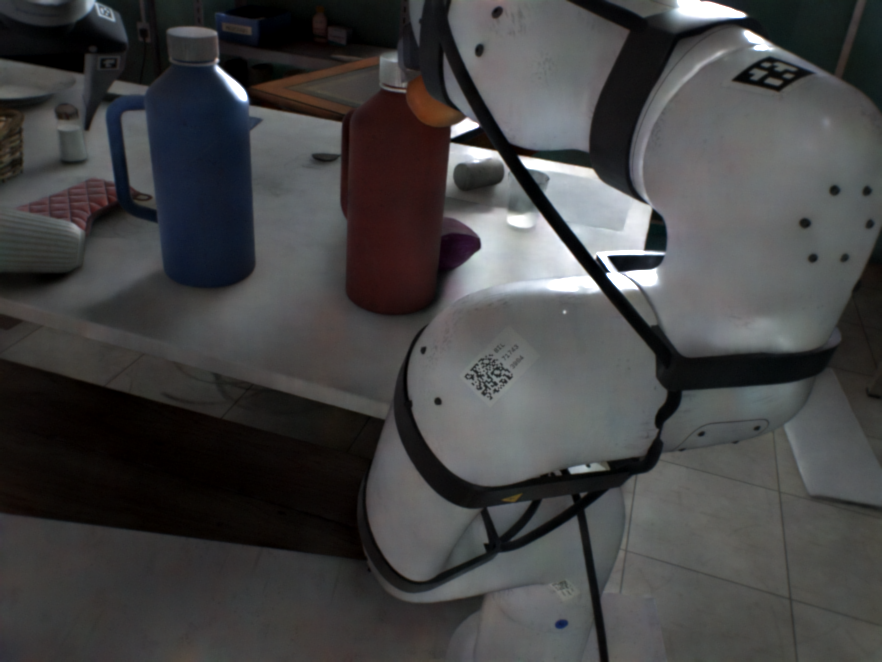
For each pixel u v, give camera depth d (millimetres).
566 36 334
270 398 1928
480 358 279
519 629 511
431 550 364
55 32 551
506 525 450
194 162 798
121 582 716
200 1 2960
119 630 673
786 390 308
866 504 1768
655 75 299
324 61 2923
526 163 1361
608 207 1210
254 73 3066
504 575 455
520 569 456
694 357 278
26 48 565
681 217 290
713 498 1752
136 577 723
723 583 1540
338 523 1011
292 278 923
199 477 1055
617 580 1523
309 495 1044
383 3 3087
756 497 1768
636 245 1095
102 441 1101
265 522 996
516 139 370
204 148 793
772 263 269
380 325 848
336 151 1328
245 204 860
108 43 591
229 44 3012
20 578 710
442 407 291
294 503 1029
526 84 340
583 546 457
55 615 680
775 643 1427
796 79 264
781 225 262
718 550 1616
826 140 253
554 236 1098
